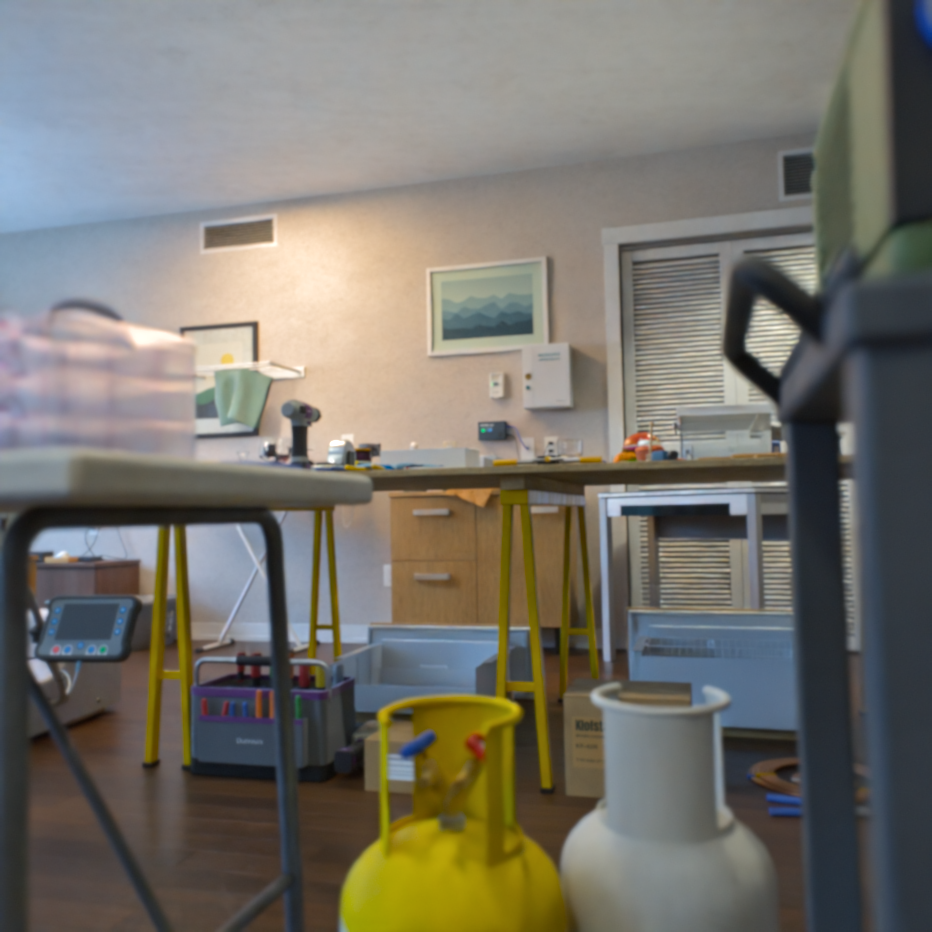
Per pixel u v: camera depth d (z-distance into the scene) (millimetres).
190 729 2385
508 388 4529
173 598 4714
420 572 4284
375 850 894
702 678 2603
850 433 462
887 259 513
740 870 876
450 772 975
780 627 2920
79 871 1710
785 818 1920
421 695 2740
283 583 1136
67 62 3446
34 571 3606
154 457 718
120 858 922
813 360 540
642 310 4408
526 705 3068
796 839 1799
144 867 1719
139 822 1973
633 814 904
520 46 3370
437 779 898
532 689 2144
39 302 5343
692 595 4270
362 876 862
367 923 818
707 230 4276
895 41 506
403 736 2187
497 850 845
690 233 4297
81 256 5278
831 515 784
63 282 5303
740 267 511
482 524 4211
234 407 4655
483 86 3674
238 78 3578
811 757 779
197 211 5078
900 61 505
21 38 3277
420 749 895
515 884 831
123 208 5040
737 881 866
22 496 639
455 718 978
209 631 4912
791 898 1531
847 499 4099
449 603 4237
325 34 3264
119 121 3950
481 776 967
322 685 2425
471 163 4469
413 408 4665
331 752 2263
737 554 4215
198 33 3249
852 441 457
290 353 4876
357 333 4772
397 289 4722
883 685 422
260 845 1816
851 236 643
